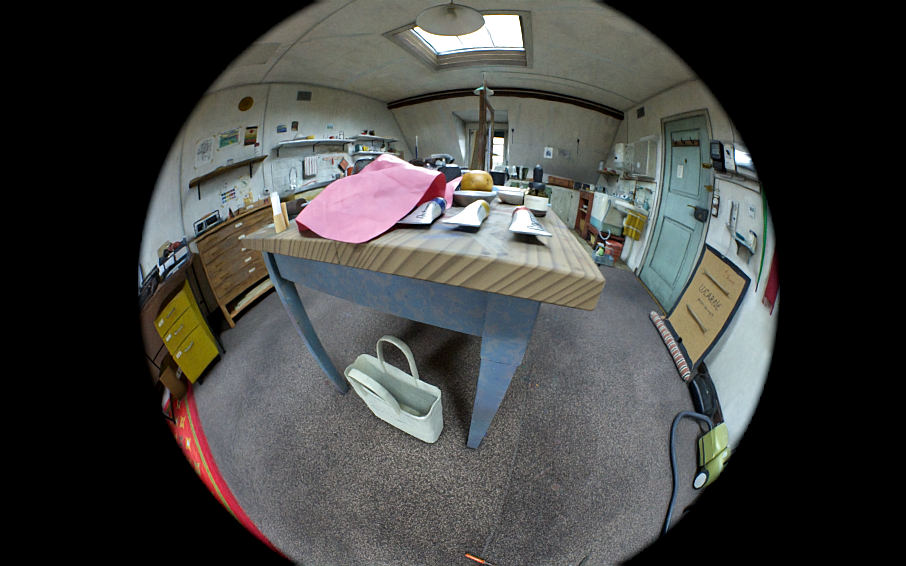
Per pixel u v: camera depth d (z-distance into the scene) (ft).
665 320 3.566
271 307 3.907
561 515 0.922
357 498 1.124
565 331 3.629
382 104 8.072
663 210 4.067
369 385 1.248
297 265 1.117
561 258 0.470
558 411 2.223
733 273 1.091
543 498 1.197
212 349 1.732
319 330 3.444
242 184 3.193
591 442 1.701
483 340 0.805
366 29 1.452
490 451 1.835
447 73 5.385
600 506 0.831
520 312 0.679
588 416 2.057
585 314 4.073
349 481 1.295
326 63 2.507
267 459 1.032
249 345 2.669
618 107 4.684
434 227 0.673
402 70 4.718
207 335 1.650
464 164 13.220
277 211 0.774
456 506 1.220
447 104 8.368
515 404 2.398
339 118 6.029
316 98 4.226
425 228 0.662
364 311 4.071
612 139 6.955
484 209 0.713
